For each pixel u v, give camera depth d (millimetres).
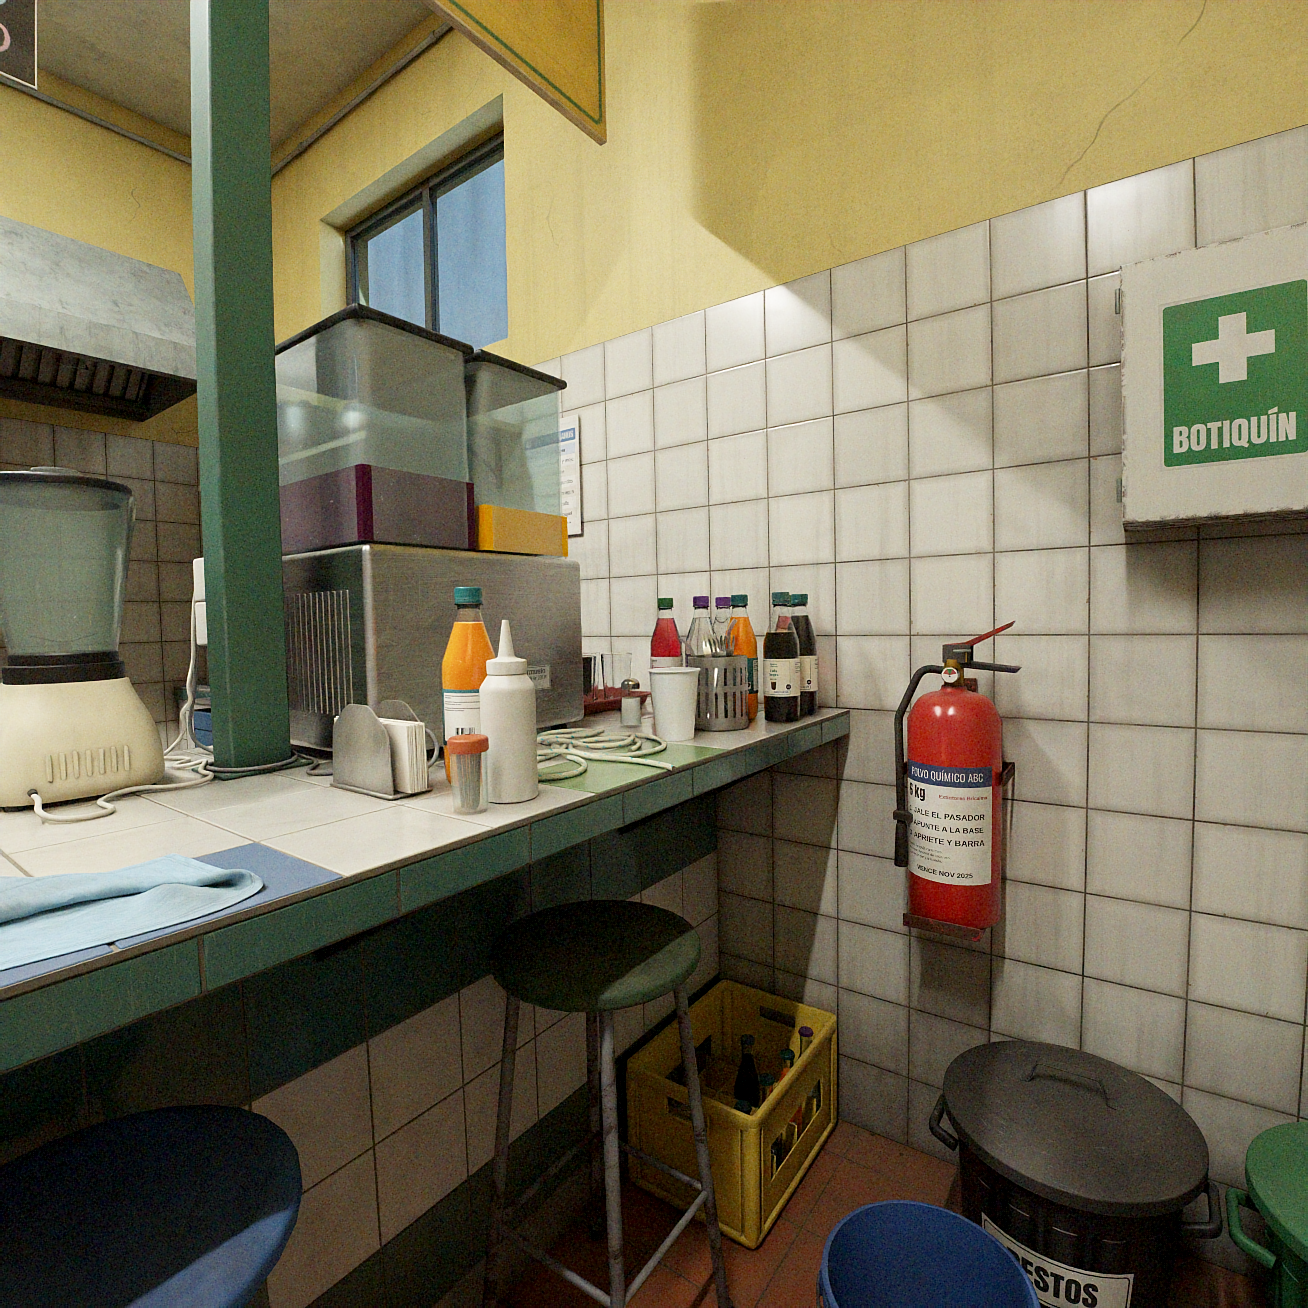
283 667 945
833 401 1404
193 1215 513
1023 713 1228
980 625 1263
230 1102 754
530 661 1122
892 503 1345
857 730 1410
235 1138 595
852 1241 920
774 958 1548
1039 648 1207
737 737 1109
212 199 859
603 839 1280
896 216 1310
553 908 1086
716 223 1540
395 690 922
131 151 2428
